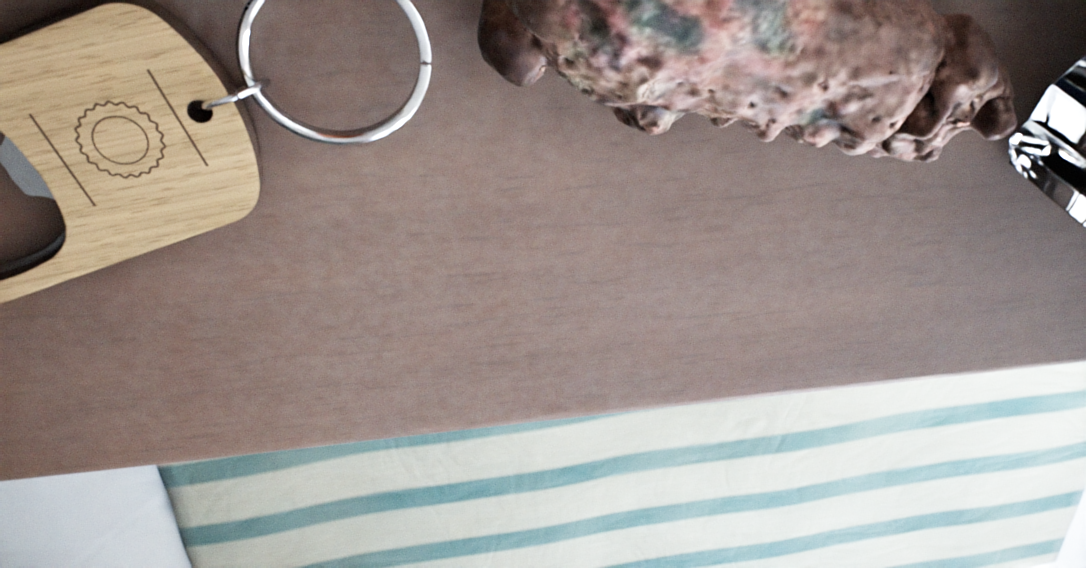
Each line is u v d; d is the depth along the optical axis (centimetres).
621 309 19.7
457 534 130.6
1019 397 132.4
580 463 126.6
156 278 17.6
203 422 19.7
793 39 13.7
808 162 18.4
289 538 125.8
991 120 16.0
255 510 121.8
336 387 19.7
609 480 129.3
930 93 15.6
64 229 16.8
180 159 15.6
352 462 120.1
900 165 18.7
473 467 124.0
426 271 18.4
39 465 19.7
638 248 18.9
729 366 21.1
